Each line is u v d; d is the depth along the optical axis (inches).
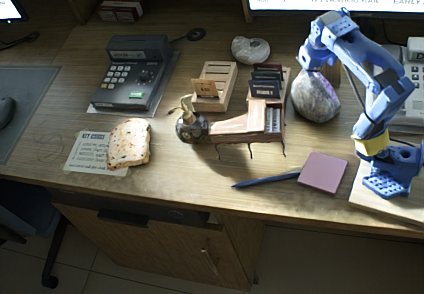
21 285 65.70
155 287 61.22
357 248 58.28
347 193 31.36
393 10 35.26
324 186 31.70
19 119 44.27
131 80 42.28
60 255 67.68
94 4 53.50
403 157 29.41
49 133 41.96
